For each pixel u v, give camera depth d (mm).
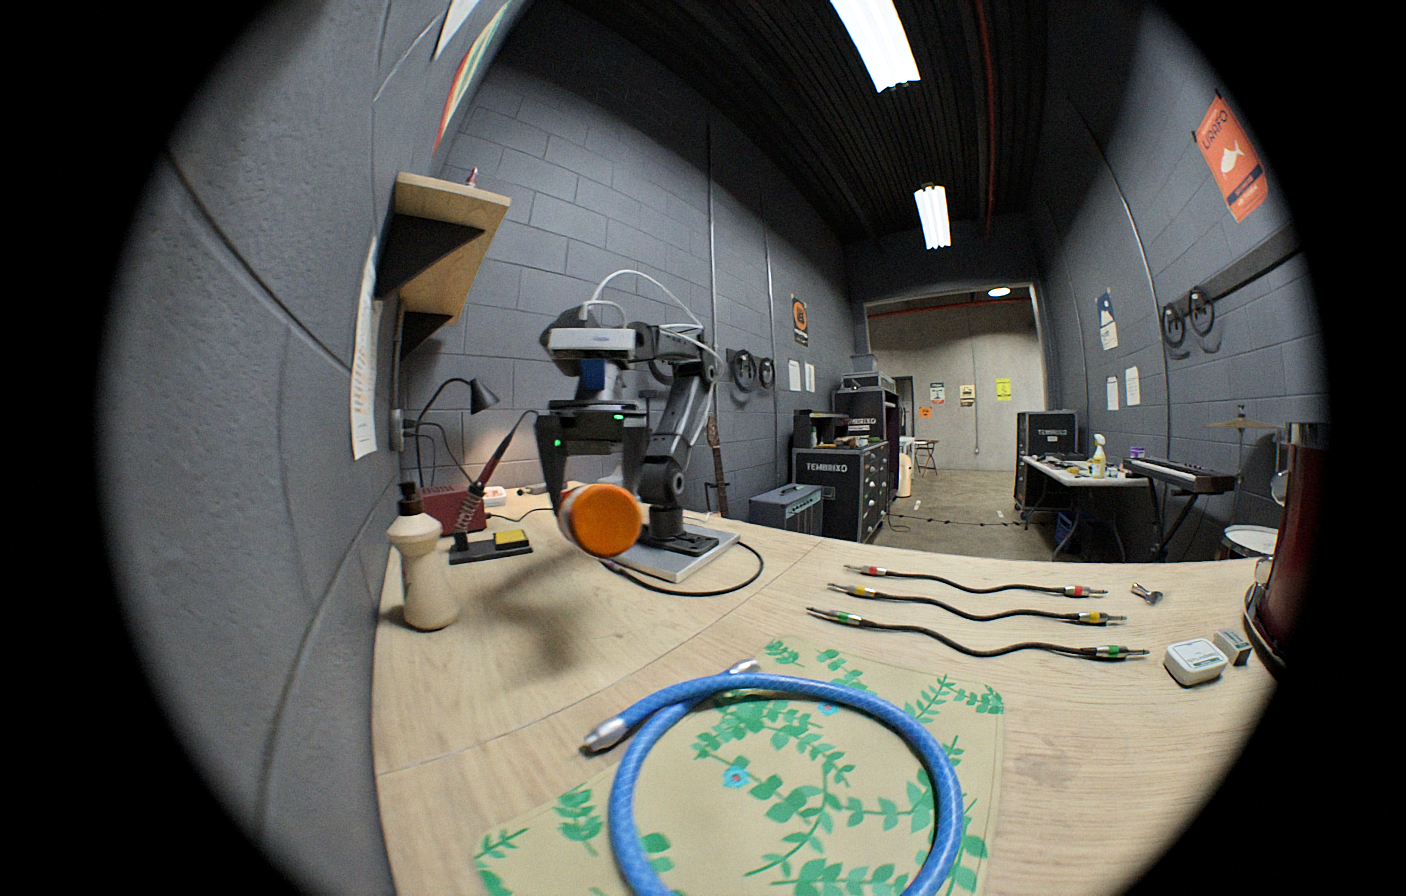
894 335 6787
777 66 1608
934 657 222
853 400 3391
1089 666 122
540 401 1202
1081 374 2042
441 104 312
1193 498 414
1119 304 1166
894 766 121
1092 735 66
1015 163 1915
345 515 207
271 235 51
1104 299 1367
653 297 1650
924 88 1485
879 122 2056
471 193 347
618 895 51
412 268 356
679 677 242
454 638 246
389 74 86
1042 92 954
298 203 64
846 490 2299
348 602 161
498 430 1069
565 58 1019
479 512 601
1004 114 1392
